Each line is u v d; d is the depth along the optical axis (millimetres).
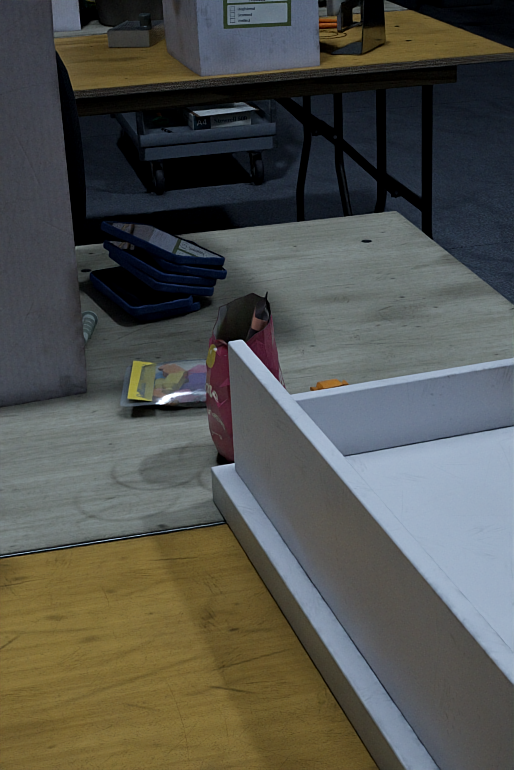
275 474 947
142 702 840
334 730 807
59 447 1182
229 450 1112
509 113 5851
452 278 1547
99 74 2830
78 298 1251
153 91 2720
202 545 1015
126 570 986
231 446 1104
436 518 975
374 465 1057
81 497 1094
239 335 1140
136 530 1040
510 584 890
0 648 901
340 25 2895
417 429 1084
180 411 1241
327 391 1053
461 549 934
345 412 1059
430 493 1010
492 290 1504
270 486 965
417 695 739
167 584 966
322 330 1414
